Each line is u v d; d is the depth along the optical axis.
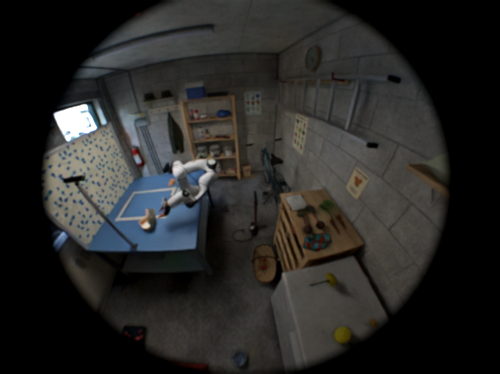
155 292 1.261
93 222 1.065
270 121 2.598
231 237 1.903
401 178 0.557
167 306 1.156
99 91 1.667
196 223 1.228
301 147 1.719
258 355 0.828
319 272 0.743
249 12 0.703
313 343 0.448
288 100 1.760
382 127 0.630
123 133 2.345
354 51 0.659
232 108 2.389
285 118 2.119
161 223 1.221
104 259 1.050
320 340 0.453
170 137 2.494
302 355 0.419
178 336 0.933
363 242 0.816
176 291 1.298
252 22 0.860
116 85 1.819
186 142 2.663
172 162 2.882
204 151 2.605
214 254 1.696
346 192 1.006
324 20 0.724
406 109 0.471
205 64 1.898
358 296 0.589
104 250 0.938
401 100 0.484
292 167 2.096
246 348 0.880
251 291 1.324
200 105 2.288
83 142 1.017
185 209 1.370
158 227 1.182
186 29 0.850
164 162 2.857
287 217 1.321
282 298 0.789
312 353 0.412
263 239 1.862
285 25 0.894
